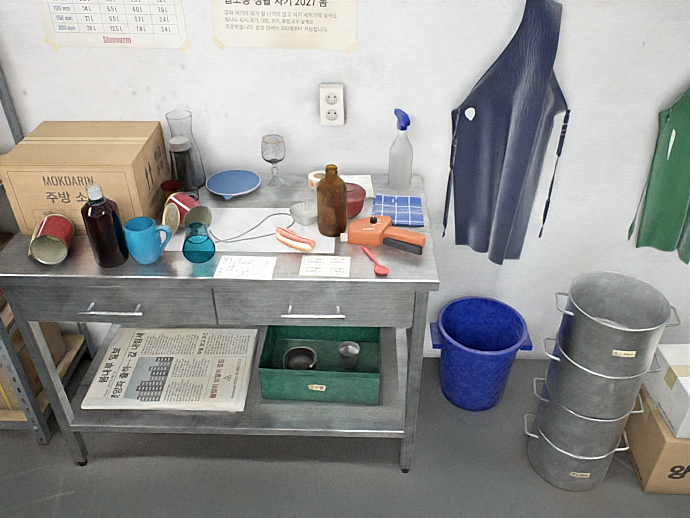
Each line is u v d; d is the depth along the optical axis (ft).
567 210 6.837
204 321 5.426
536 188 6.549
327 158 6.556
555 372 5.977
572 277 7.373
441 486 6.576
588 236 7.027
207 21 5.772
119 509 6.376
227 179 6.399
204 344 7.318
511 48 5.689
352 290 5.171
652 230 6.932
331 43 5.850
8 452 6.983
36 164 5.221
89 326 8.081
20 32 5.889
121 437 7.143
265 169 6.656
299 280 5.065
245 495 6.499
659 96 6.057
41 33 5.887
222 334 7.466
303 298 5.238
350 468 6.769
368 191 6.239
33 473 6.748
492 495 6.484
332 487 6.573
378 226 5.461
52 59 6.030
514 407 7.484
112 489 6.573
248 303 5.290
